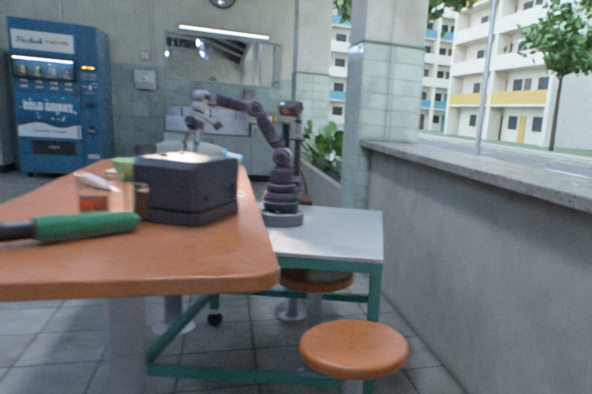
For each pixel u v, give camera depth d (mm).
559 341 1388
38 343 2033
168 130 6431
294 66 5906
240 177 2068
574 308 1329
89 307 2417
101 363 1920
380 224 1946
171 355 2024
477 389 1835
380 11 2957
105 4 6251
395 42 3032
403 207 2590
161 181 1157
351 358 1215
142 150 6499
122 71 6491
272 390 1831
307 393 1830
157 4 6433
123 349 1129
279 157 1742
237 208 1371
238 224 1239
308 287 1716
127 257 912
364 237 1715
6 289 750
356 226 1876
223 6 6662
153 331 2213
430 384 1963
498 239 1696
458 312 1984
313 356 1207
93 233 1016
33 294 764
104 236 1036
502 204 1672
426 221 2297
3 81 5993
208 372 1548
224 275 859
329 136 4489
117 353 1129
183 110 6830
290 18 6996
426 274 2296
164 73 6655
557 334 1396
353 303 2747
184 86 6772
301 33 5633
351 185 3252
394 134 3168
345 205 3411
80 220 989
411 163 2480
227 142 6709
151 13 6420
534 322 1499
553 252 1413
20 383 1746
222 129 6640
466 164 1844
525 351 1544
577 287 1317
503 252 1666
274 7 6894
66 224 967
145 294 818
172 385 1811
